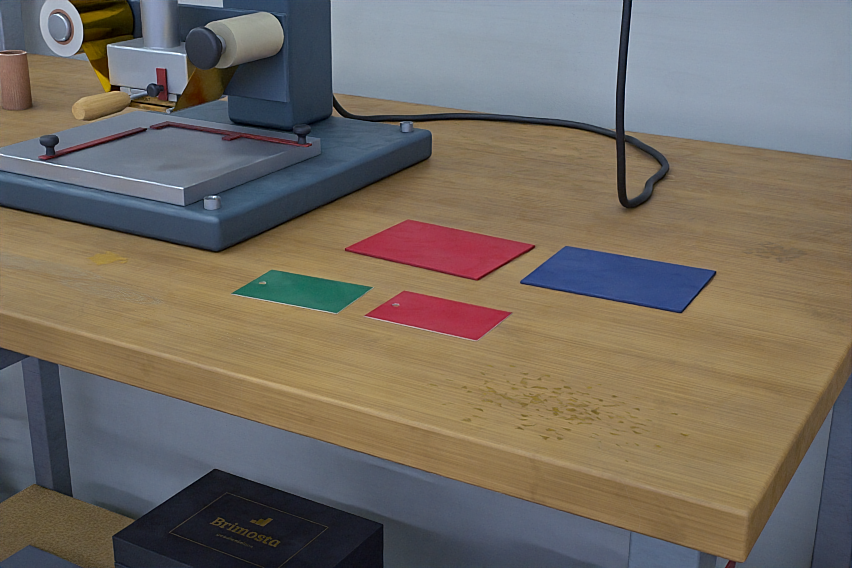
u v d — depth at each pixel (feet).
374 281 2.875
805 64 4.056
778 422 2.205
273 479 5.921
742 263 3.014
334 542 4.451
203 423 6.048
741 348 2.519
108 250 3.071
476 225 3.286
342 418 2.277
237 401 2.403
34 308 2.698
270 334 2.570
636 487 2.000
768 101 4.155
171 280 2.871
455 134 4.262
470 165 3.871
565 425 2.188
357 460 5.607
